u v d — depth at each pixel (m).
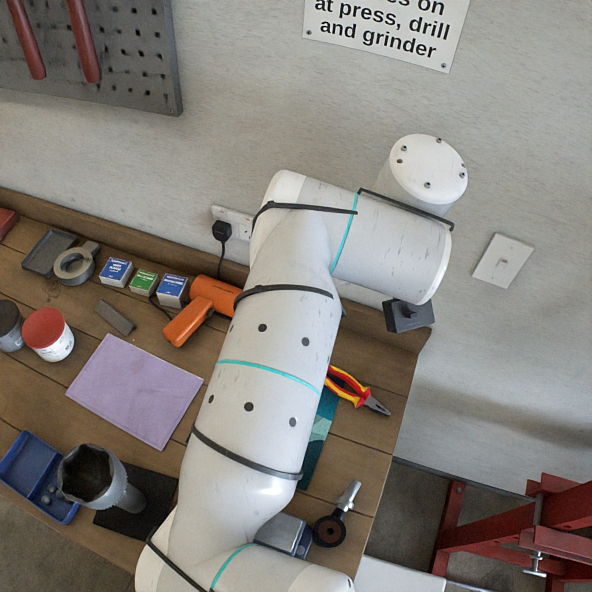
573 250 0.640
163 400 0.887
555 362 0.876
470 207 0.662
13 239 1.122
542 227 0.634
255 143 0.717
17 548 1.376
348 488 0.788
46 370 0.902
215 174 0.808
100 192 0.982
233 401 0.345
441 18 0.451
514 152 0.557
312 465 0.833
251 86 0.627
